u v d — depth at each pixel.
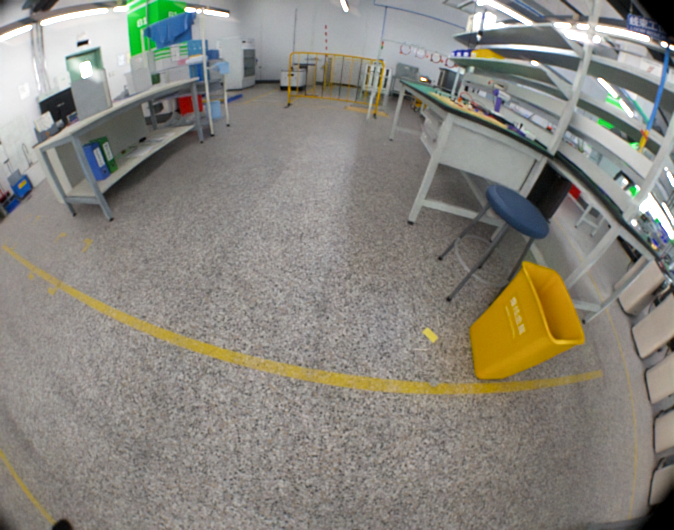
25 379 0.475
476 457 0.584
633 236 0.408
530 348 0.542
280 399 0.746
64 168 1.129
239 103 3.650
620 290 0.682
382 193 1.665
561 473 0.408
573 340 0.448
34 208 1.422
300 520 0.456
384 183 1.773
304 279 1.102
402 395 0.776
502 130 0.826
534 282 0.707
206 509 0.434
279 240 1.257
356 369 0.841
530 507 0.350
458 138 1.000
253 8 3.933
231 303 0.984
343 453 0.631
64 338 0.708
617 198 0.440
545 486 0.397
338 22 4.232
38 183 1.842
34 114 1.371
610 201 0.520
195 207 1.412
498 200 0.738
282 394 0.759
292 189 1.599
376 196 1.628
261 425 0.676
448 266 1.233
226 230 1.282
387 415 0.725
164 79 2.401
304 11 4.027
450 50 4.181
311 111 3.233
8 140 1.046
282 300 1.018
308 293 1.053
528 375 0.798
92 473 0.371
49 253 1.035
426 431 0.679
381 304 1.042
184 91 1.967
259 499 0.496
